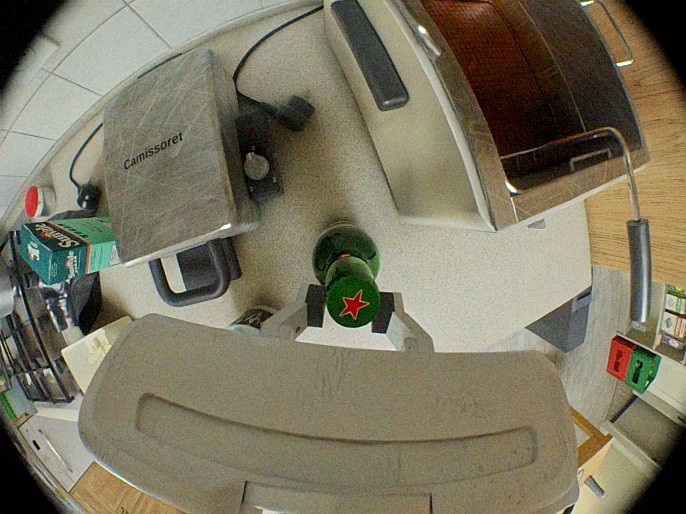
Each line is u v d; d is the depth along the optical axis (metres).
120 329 0.299
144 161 0.203
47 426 0.728
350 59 0.235
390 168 0.278
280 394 0.080
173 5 0.174
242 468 0.058
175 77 0.191
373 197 0.328
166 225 0.214
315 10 0.275
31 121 0.162
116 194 0.205
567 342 0.877
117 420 0.054
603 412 1.673
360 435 0.070
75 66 0.155
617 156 0.132
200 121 0.202
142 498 1.183
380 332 0.140
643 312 0.110
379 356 0.097
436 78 0.122
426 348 0.110
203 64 0.191
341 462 0.064
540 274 0.357
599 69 0.136
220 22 0.251
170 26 0.209
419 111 0.154
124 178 0.203
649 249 0.102
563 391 0.079
